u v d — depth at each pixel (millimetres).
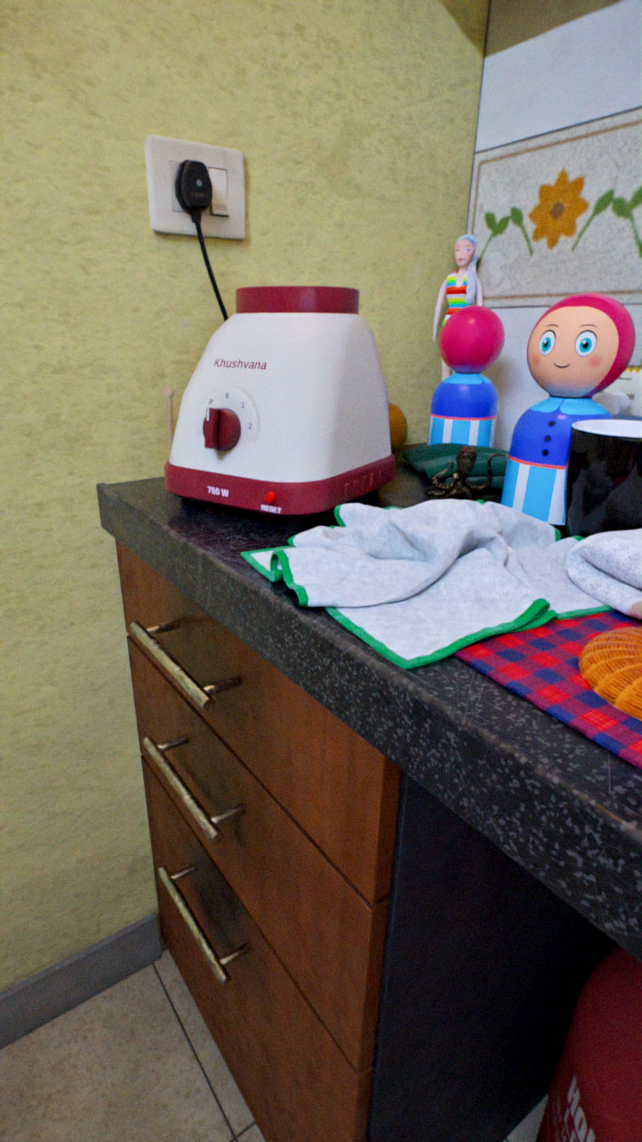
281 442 531
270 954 602
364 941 435
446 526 454
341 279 803
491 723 280
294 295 547
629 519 451
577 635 362
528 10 750
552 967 671
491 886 506
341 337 552
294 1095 634
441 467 729
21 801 792
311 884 488
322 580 421
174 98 623
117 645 796
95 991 967
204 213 670
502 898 528
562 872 252
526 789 258
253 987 669
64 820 840
